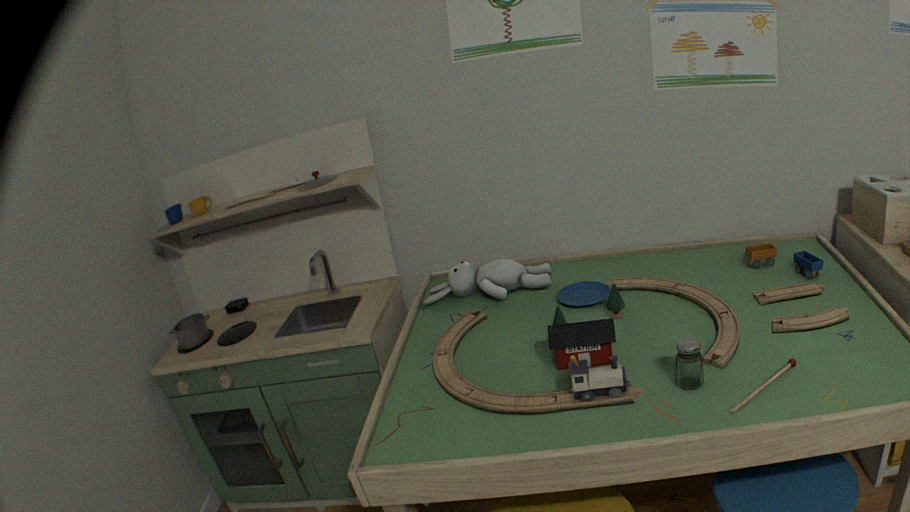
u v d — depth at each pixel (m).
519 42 1.225
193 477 1.384
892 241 1.346
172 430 1.313
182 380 1.188
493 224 1.450
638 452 0.899
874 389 0.990
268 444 1.329
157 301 1.284
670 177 1.443
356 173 1.255
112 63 0.958
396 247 1.443
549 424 0.968
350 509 1.497
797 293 1.265
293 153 1.250
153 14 0.967
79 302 0.939
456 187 1.387
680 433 0.932
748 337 1.152
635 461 0.908
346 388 1.276
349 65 1.184
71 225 0.895
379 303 1.337
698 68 1.306
